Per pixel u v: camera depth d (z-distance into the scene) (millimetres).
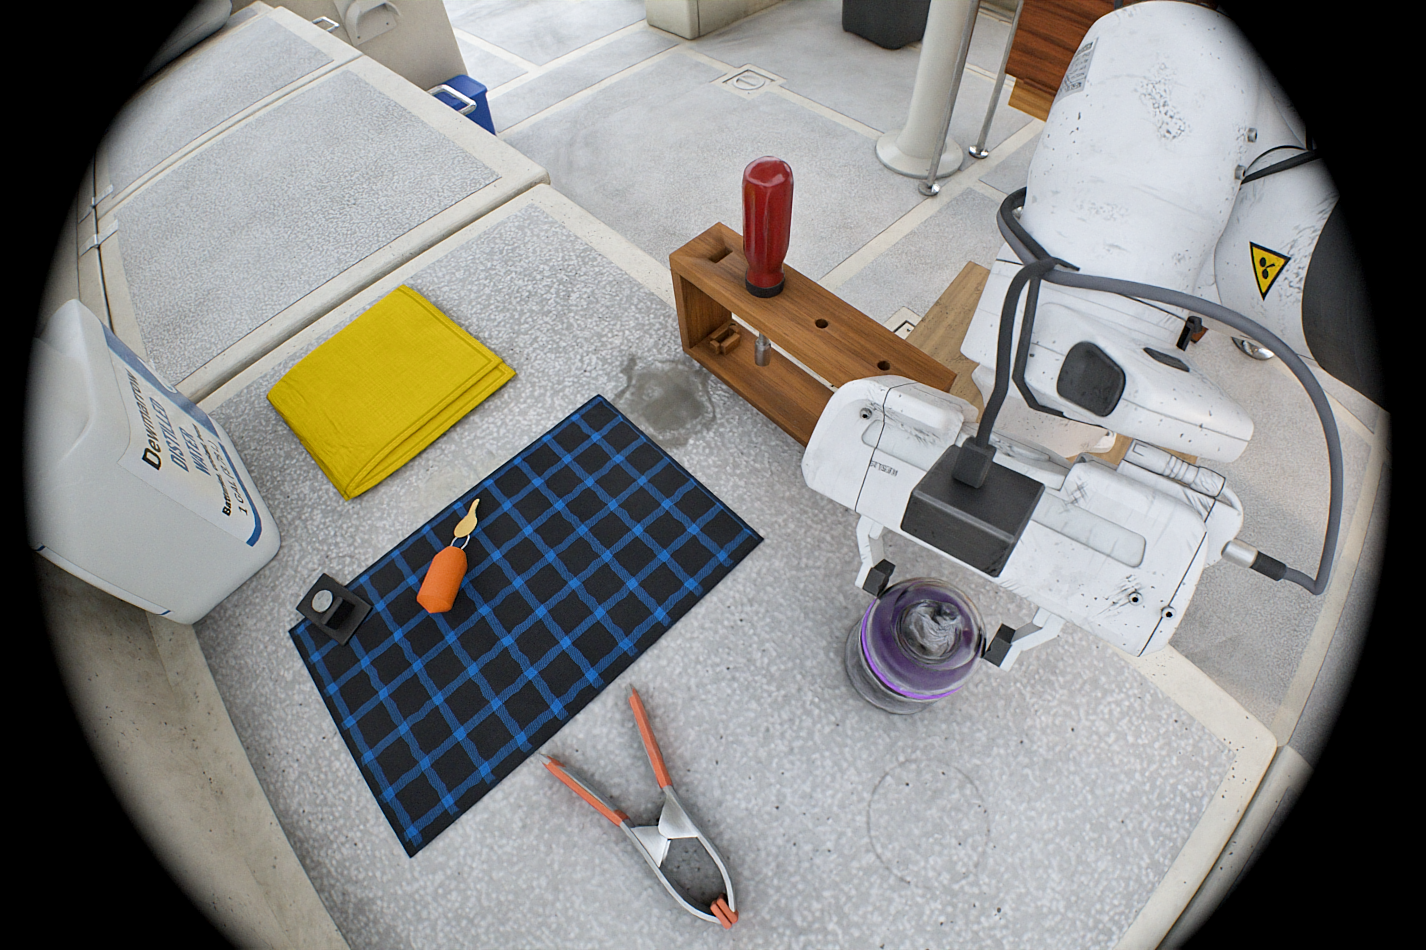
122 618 423
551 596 443
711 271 448
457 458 513
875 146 1944
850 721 388
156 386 439
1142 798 346
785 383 520
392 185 734
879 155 1895
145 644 428
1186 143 195
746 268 447
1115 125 206
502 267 635
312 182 759
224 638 439
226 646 436
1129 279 216
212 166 823
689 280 461
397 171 751
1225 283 232
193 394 579
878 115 2044
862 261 1664
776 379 523
